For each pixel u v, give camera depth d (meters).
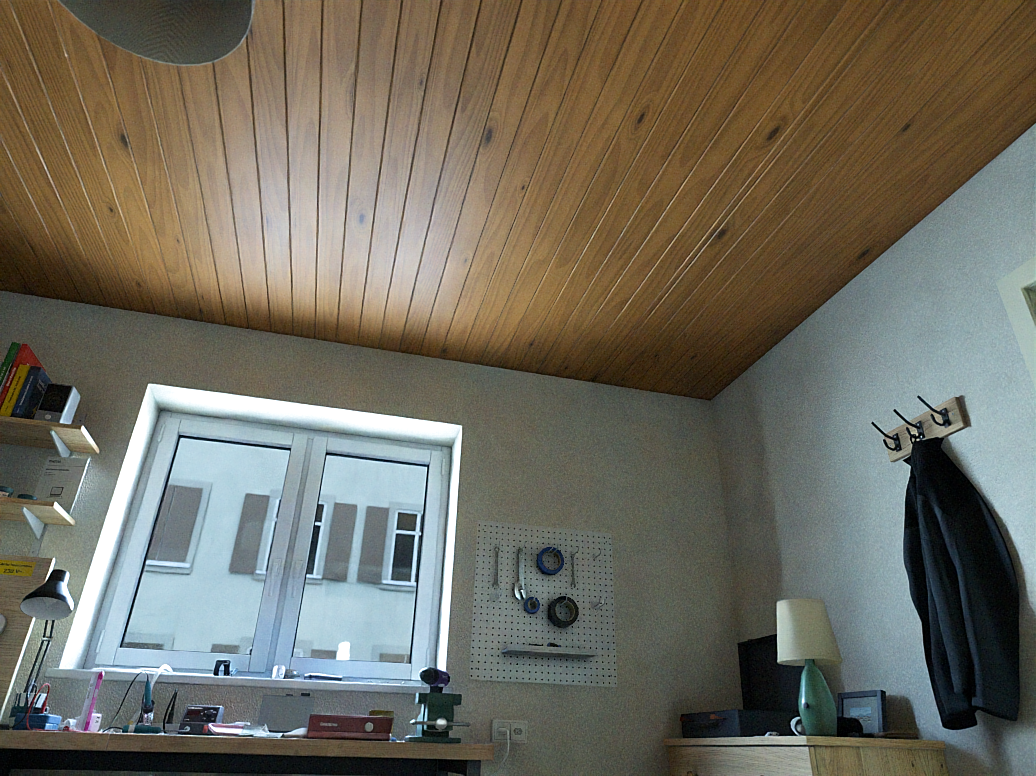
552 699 2.665
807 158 2.095
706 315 2.847
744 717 2.268
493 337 3.039
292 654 2.738
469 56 1.815
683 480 3.268
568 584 2.866
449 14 1.710
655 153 2.089
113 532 2.643
